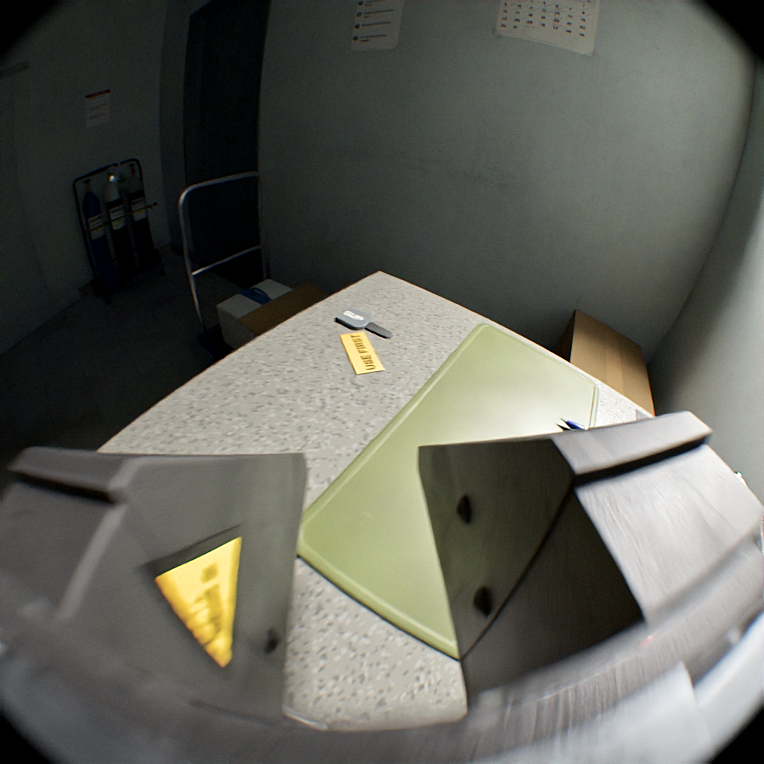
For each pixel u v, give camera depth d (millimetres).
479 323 317
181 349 1508
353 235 1267
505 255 953
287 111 1039
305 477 111
